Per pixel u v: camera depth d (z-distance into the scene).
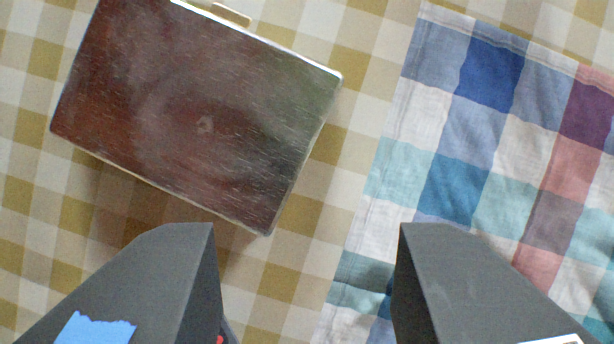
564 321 0.070
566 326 0.069
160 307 0.074
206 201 0.229
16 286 0.286
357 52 0.261
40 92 0.266
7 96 0.266
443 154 0.269
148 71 0.219
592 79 0.260
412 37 0.259
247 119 0.223
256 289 0.284
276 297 0.284
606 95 0.262
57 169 0.273
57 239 0.280
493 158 0.269
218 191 0.228
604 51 0.259
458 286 0.079
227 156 0.226
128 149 0.225
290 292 0.284
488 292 0.077
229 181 0.227
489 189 0.272
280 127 0.223
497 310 0.073
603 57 0.260
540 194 0.272
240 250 0.280
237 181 0.227
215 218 0.277
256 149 0.225
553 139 0.267
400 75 0.262
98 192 0.275
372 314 0.285
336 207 0.275
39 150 0.271
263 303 0.285
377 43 0.261
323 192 0.274
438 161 0.270
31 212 0.277
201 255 0.088
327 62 0.262
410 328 0.087
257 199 0.229
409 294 0.089
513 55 0.260
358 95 0.265
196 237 0.094
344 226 0.277
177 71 0.219
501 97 0.264
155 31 0.216
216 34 0.217
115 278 0.081
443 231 0.096
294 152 0.225
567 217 0.274
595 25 0.257
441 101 0.264
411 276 0.087
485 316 0.072
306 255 0.280
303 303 0.285
